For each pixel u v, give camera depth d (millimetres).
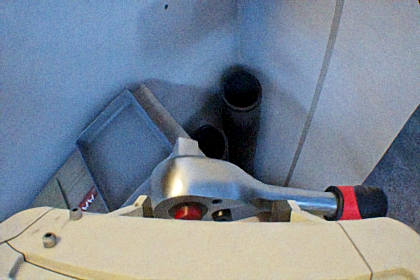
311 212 159
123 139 428
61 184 422
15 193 402
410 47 245
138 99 461
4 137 330
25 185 414
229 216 131
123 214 128
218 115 797
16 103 321
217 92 719
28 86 324
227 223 100
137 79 488
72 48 351
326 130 535
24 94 325
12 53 274
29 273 69
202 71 617
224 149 697
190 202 120
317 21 390
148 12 414
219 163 124
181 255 80
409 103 287
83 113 438
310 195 156
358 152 467
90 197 386
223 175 122
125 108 454
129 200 361
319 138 574
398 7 233
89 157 428
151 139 417
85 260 76
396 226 81
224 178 121
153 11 420
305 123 594
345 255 72
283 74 569
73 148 463
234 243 86
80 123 445
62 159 456
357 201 166
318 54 436
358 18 304
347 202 162
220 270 73
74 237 88
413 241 69
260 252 80
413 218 917
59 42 327
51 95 367
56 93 373
